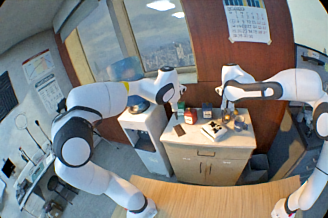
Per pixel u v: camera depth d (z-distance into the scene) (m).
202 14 0.626
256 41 0.565
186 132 0.865
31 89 1.056
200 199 0.573
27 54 0.846
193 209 0.531
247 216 0.365
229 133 0.733
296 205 0.143
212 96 0.986
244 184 0.992
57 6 0.690
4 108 0.567
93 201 1.214
